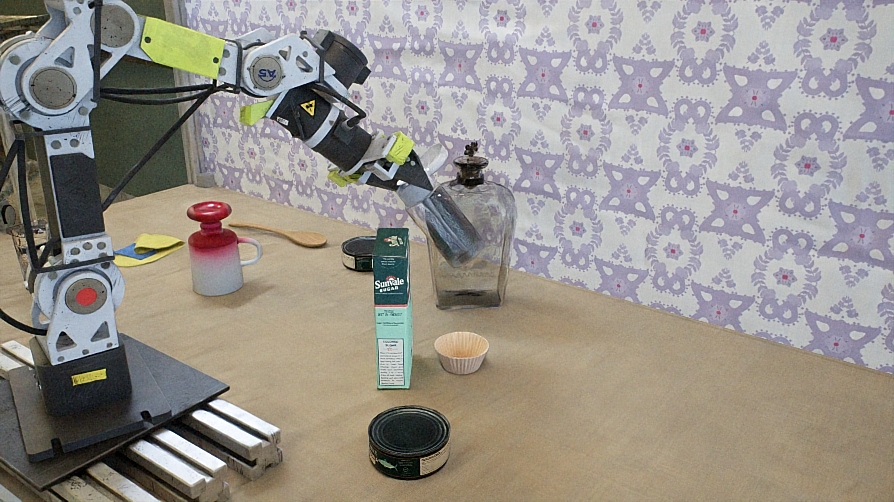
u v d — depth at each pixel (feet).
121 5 2.149
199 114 5.256
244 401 2.822
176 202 5.033
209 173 5.379
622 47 3.303
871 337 3.064
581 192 3.647
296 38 2.511
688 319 3.496
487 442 2.600
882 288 2.983
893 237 2.904
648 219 3.482
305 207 4.895
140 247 4.176
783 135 3.023
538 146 3.710
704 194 3.288
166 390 2.613
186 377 2.693
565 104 3.552
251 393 2.873
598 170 3.556
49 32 2.261
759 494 2.369
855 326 3.087
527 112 3.688
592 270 3.747
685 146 3.272
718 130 3.168
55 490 2.222
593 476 2.438
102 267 2.371
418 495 2.343
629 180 3.478
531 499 2.332
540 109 3.640
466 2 3.701
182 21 4.994
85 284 2.321
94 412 2.436
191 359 3.107
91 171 2.258
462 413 2.761
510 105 3.733
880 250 2.944
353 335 3.314
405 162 2.811
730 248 3.295
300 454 2.528
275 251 4.232
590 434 2.650
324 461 2.494
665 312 3.561
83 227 2.294
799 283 3.166
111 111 11.455
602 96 3.429
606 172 3.535
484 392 2.895
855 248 2.995
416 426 2.521
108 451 2.299
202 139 5.326
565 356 3.161
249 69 2.433
